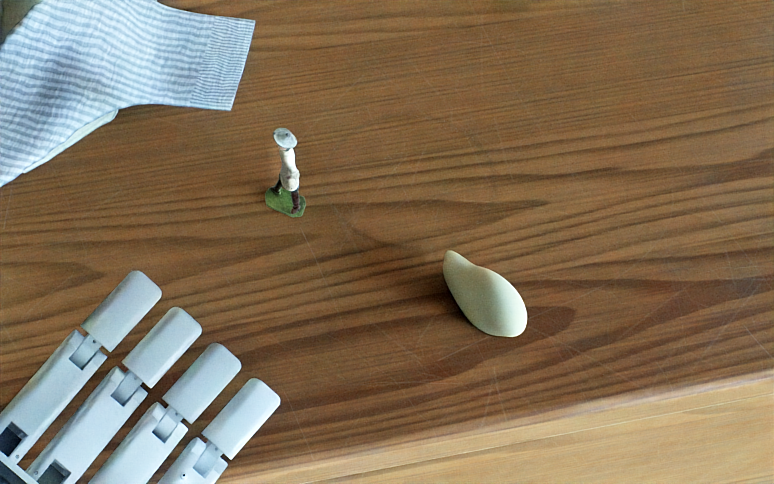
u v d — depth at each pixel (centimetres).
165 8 81.7
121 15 79.8
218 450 54.5
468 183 76.0
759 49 82.1
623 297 72.2
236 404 54.6
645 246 74.0
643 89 80.1
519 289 72.3
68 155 76.1
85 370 52.8
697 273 73.2
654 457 78.9
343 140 77.3
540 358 70.0
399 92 79.4
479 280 69.7
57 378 52.2
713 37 82.5
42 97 77.1
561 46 81.7
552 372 69.6
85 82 77.4
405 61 80.7
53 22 78.5
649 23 83.0
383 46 81.3
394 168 76.4
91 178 75.3
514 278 72.6
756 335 71.2
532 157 77.1
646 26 82.9
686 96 79.9
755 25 83.2
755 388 70.5
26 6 79.6
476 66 80.7
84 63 77.9
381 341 70.3
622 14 83.3
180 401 53.9
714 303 72.2
